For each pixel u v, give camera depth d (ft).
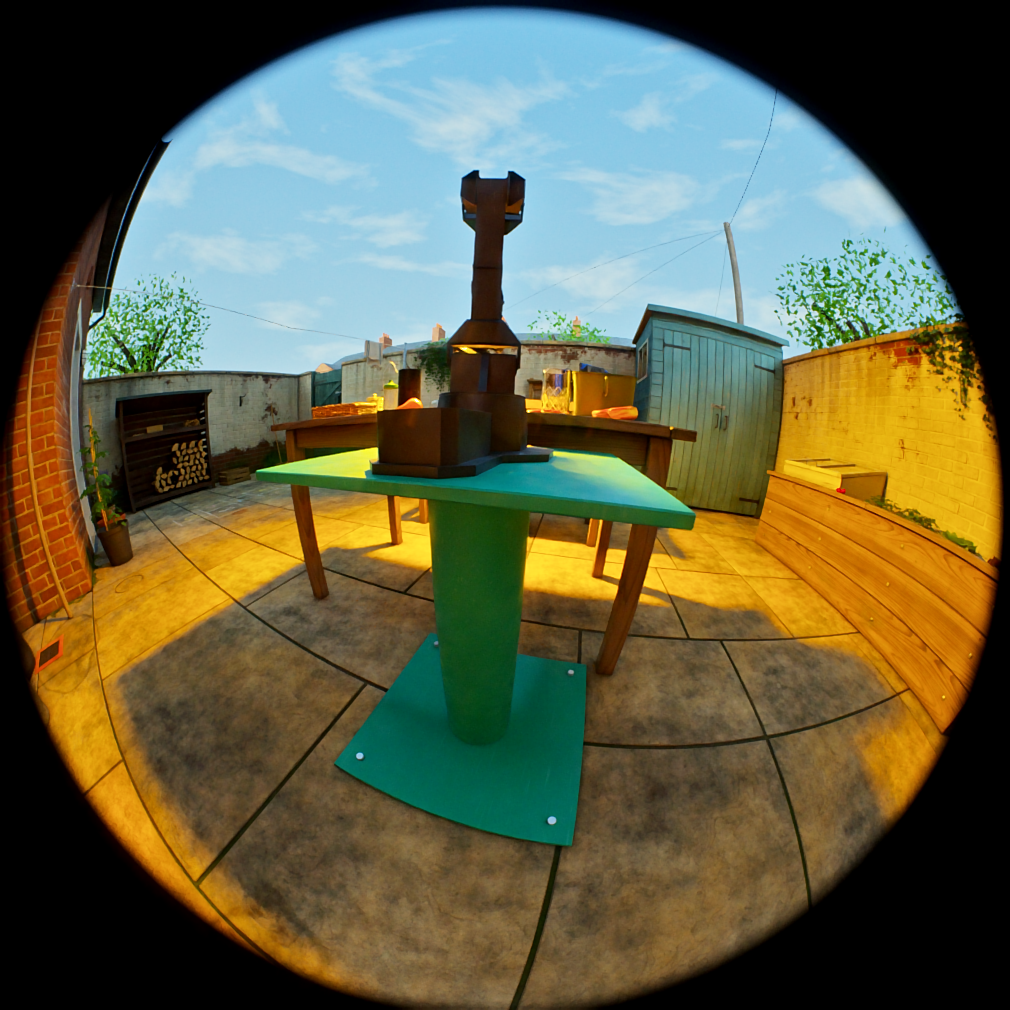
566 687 2.279
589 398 3.101
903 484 1.887
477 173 0.699
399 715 1.887
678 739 1.605
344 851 0.742
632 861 0.745
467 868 0.800
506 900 0.593
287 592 3.339
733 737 1.445
